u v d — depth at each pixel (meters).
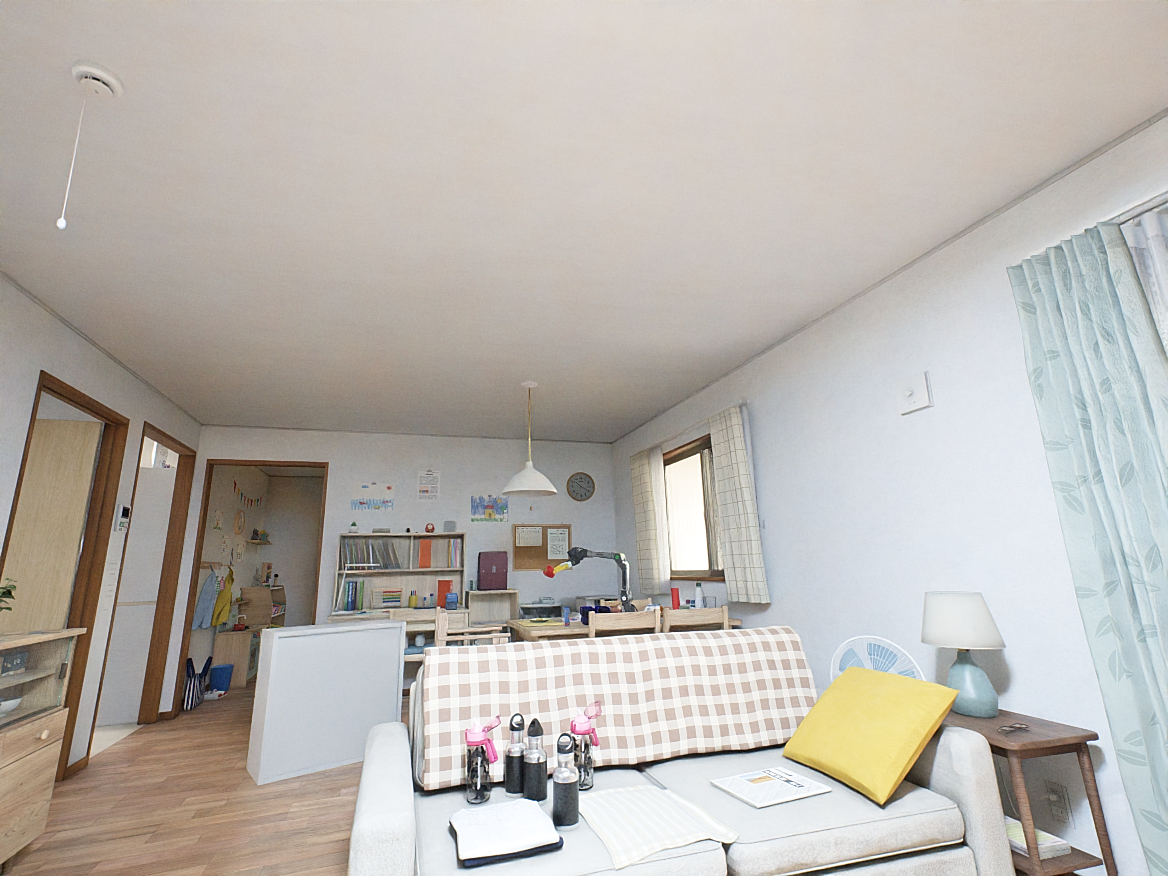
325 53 1.532
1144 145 1.864
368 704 3.484
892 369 2.730
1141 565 1.685
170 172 1.967
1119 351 1.787
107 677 4.550
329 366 3.794
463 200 2.132
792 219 2.303
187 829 2.575
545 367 3.905
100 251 2.429
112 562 3.682
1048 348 1.937
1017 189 2.170
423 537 5.449
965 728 1.886
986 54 1.594
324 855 2.282
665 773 1.894
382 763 1.558
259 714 3.258
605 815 1.556
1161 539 1.657
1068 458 1.903
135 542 4.799
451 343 3.457
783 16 1.461
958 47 1.569
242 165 1.937
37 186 2.034
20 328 2.720
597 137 1.839
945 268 2.494
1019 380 2.177
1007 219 2.254
